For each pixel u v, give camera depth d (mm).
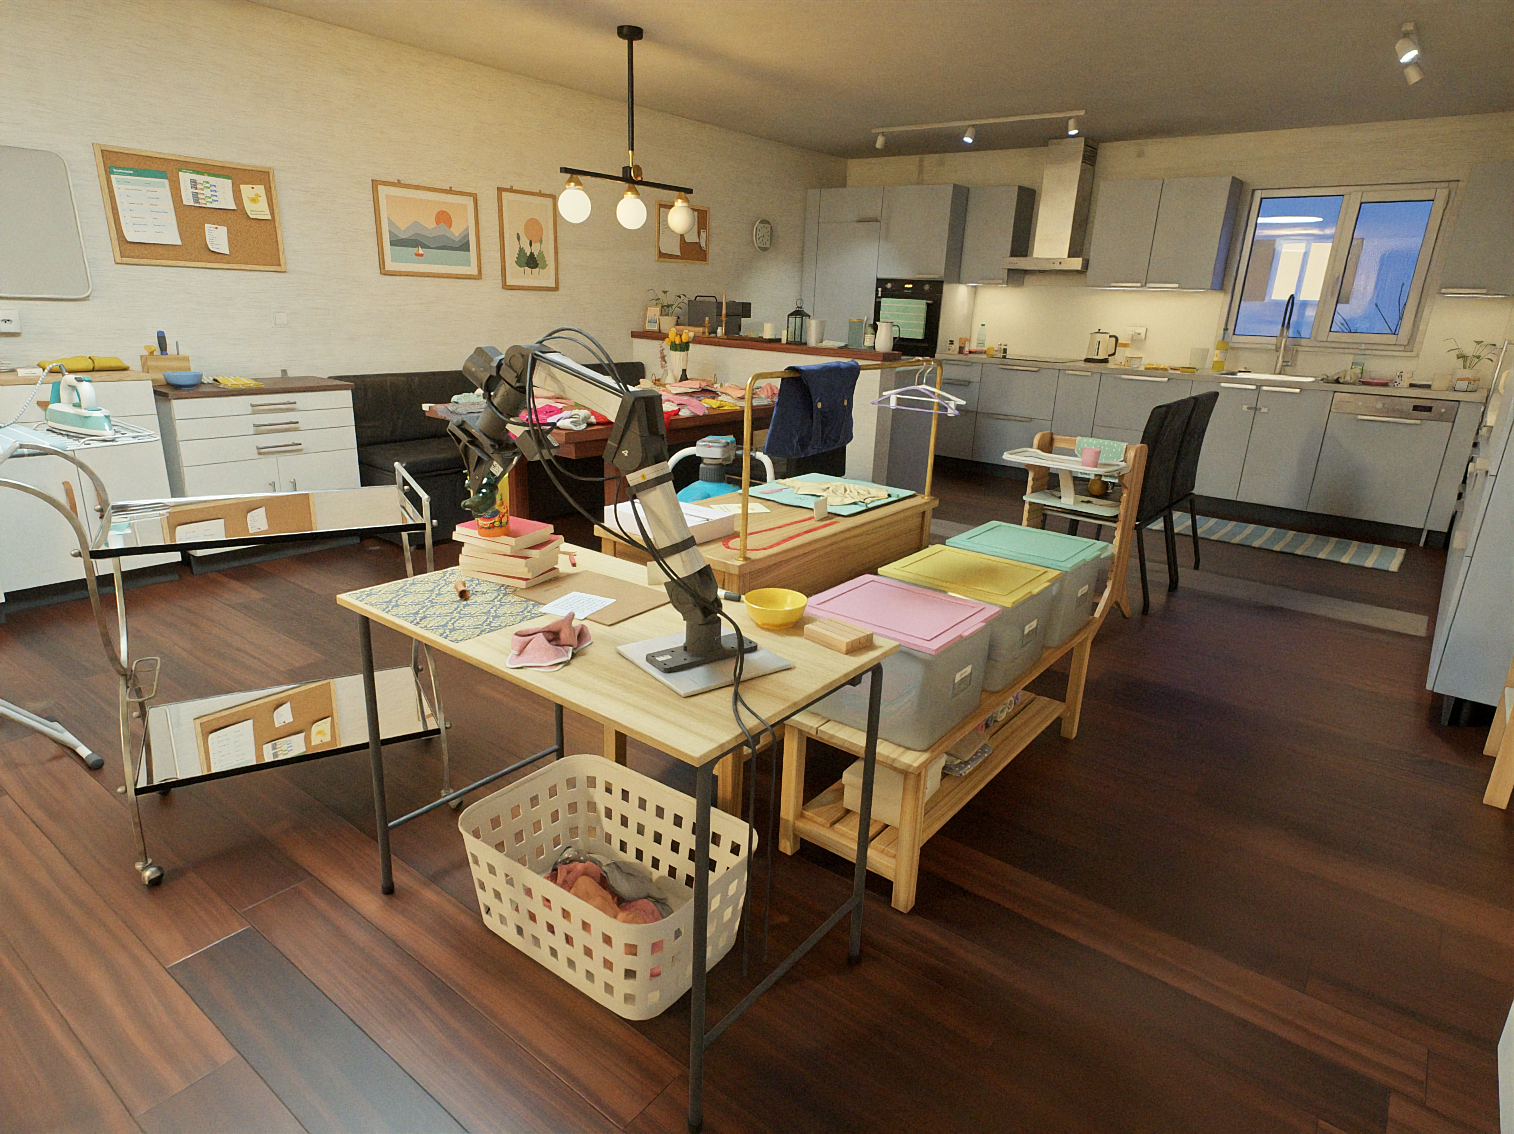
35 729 2467
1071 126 5519
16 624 3439
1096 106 5375
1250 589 4487
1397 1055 1729
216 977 1787
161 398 3841
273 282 4364
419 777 2504
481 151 5080
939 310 6977
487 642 1610
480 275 5214
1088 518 3870
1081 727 2961
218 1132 1476
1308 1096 1629
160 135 3898
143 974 1791
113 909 1964
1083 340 6956
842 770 2628
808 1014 1746
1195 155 6255
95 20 3661
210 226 4100
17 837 2196
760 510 2474
